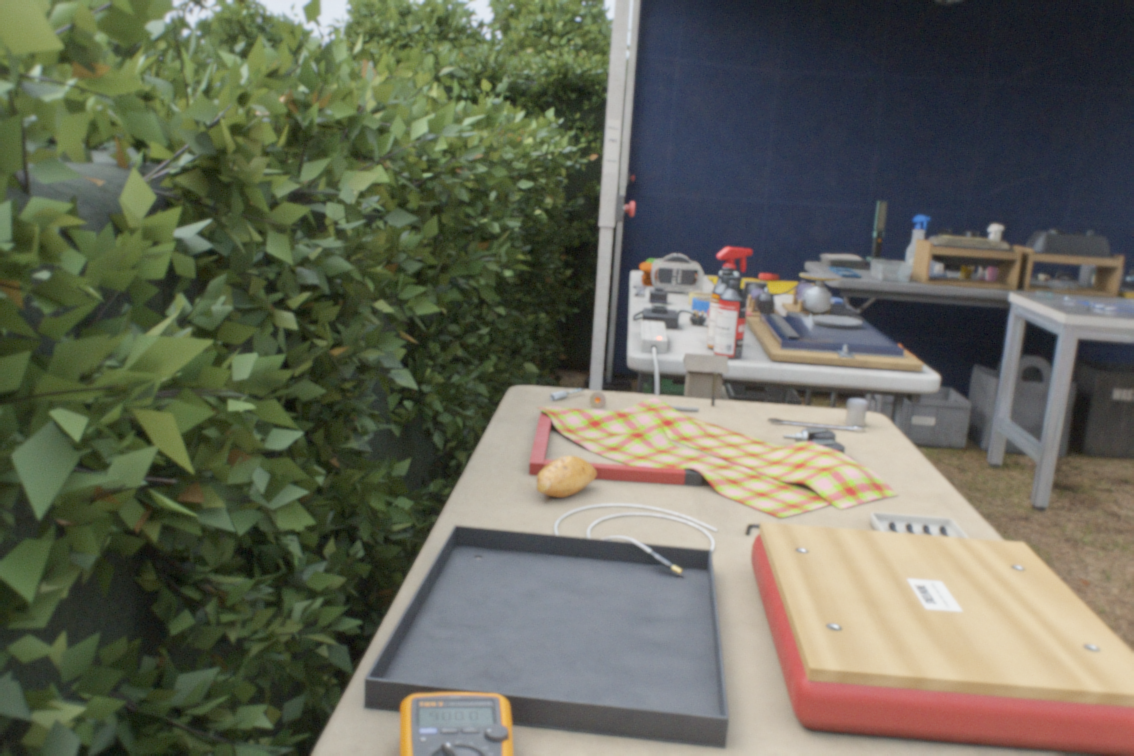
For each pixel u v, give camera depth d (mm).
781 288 3838
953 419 4513
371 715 826
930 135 4957
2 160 616
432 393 2071
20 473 550
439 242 2161
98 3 666
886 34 4871
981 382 4581
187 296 1071
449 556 1149
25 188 816
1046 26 4816
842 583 1000
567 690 878
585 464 1395
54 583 713
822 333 2603
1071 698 819
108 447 723
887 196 5033
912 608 952
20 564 572
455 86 2511
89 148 1559
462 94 5252
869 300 4685
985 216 5022
